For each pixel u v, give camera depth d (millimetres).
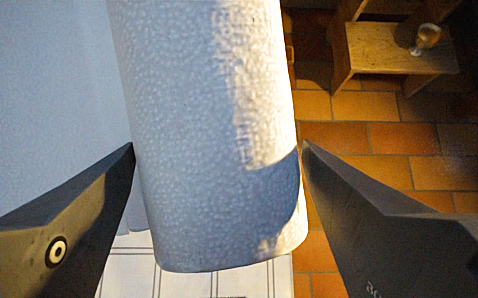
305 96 1232
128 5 100
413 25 1058
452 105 1249
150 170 110
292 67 1274
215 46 100
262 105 107
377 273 81
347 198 92
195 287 341
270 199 110
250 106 105
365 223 84
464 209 1111
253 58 105
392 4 1145
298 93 1235
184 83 101
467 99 1173
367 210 83
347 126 1198
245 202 107
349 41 1024
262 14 106
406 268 70
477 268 53
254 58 105
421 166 1157
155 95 103
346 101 1234
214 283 343
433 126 1214
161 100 103
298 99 1226
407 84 1231
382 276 79
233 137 104
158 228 113
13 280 62
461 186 1139
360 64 996
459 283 55
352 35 1033
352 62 997
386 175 1139
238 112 104
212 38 100
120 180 109
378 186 89
